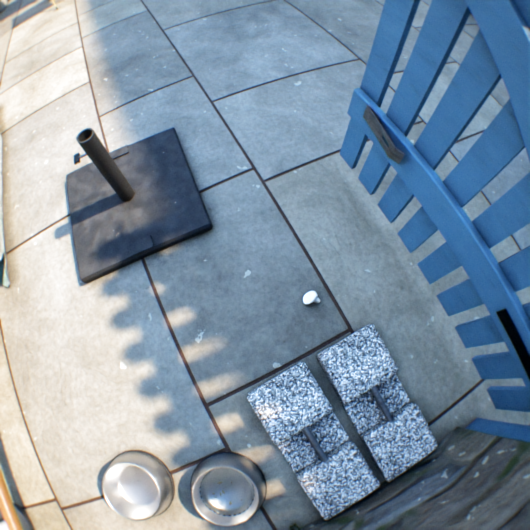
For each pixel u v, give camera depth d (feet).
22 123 3.661
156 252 2.942
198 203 2.984
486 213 1.675
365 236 2.997
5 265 2.709
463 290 2.201
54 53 4.300
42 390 2.479
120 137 3.443
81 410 2.439
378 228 3.026
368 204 3.115
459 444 2.074
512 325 1.697
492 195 3.197
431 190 1.995
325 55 3.966
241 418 2.461
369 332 2.501
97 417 2.426
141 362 2.604
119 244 2.848
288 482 2.276
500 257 2.932
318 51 3.999
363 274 2.871
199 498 2.101
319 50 4.009
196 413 2.470
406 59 4.024
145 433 2.398
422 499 1.681
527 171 3.358
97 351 2.625
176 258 2.922
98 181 3.096
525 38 0.832
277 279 2.856
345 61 3.931
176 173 3.105
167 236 2.871
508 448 1.571
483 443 1.850
